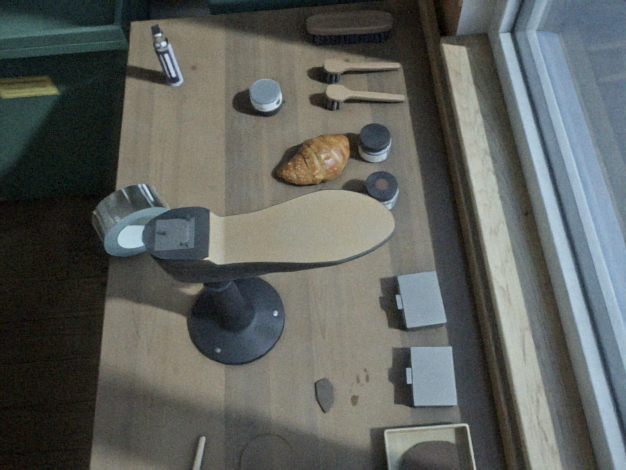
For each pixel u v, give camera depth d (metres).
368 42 1.222
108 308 0.998
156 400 0.927
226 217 0.734
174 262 0.699
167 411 0.919
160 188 1.096
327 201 0.723
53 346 1.916
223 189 1.088
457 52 1.110
